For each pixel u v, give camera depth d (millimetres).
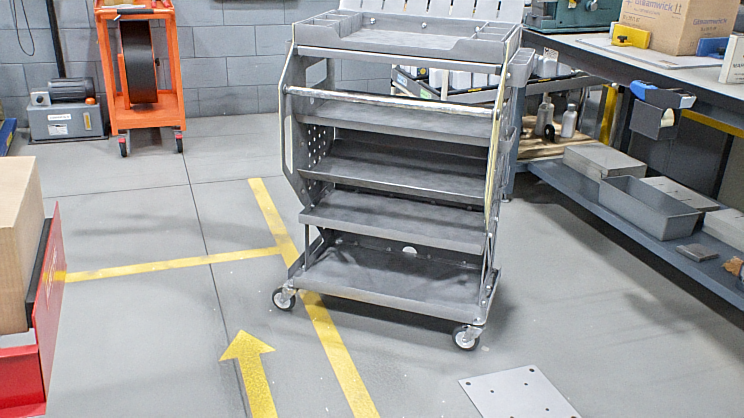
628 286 2665
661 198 2729
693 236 2609
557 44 2718
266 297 2508
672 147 3447
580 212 3306
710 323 2443
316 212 2369
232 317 2380
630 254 2915
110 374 2081
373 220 2322
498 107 1861
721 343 2332
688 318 2468
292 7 4468
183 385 2042
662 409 2012
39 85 4158
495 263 2803
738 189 3095
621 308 2515
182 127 3851
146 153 3885
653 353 2265
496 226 2387
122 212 3149
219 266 2710
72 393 1999
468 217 2369
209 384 2050
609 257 2883
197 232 2980
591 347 2284
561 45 2693
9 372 1087
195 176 3586
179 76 3730
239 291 2539
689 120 3322
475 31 2189
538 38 2841
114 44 4202
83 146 3959
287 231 3017
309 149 2291
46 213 3115
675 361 2229
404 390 2048
